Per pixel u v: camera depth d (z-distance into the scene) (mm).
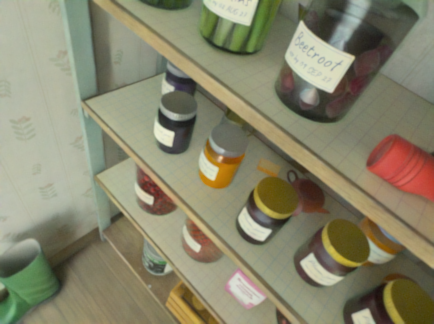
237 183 605
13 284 822
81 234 1161
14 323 977
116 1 408
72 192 937
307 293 485
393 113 385
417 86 453
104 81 733
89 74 629
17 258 876
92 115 648
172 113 526
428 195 268
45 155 749
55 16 544
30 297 945
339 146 309
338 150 304
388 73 472
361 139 328
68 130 752
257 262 500
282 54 422
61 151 782
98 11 600
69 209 987
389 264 562
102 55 678
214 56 372
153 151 608
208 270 773
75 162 853
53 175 820
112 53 695
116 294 1131
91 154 810
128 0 418
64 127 735
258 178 628
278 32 471
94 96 675
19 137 657
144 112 679
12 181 725
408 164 257
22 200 794
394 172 264
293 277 498
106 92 694
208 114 730
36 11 514
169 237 808
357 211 638
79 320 1048
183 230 746
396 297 388
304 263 471
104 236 1199
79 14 527
